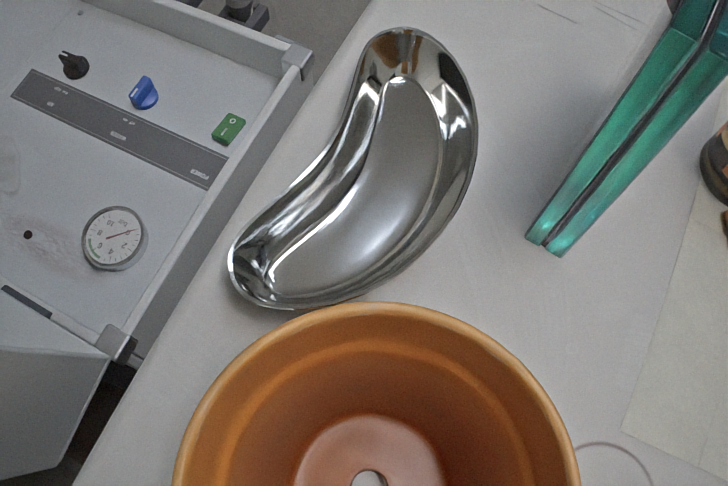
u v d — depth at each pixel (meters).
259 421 0.249
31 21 0.628
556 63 0.413
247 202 0.377
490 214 0.373
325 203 0.366
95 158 0.568
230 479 0.235
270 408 0.251
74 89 0.595
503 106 0.400
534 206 0.375
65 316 0.464
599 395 0.335
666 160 0.387
